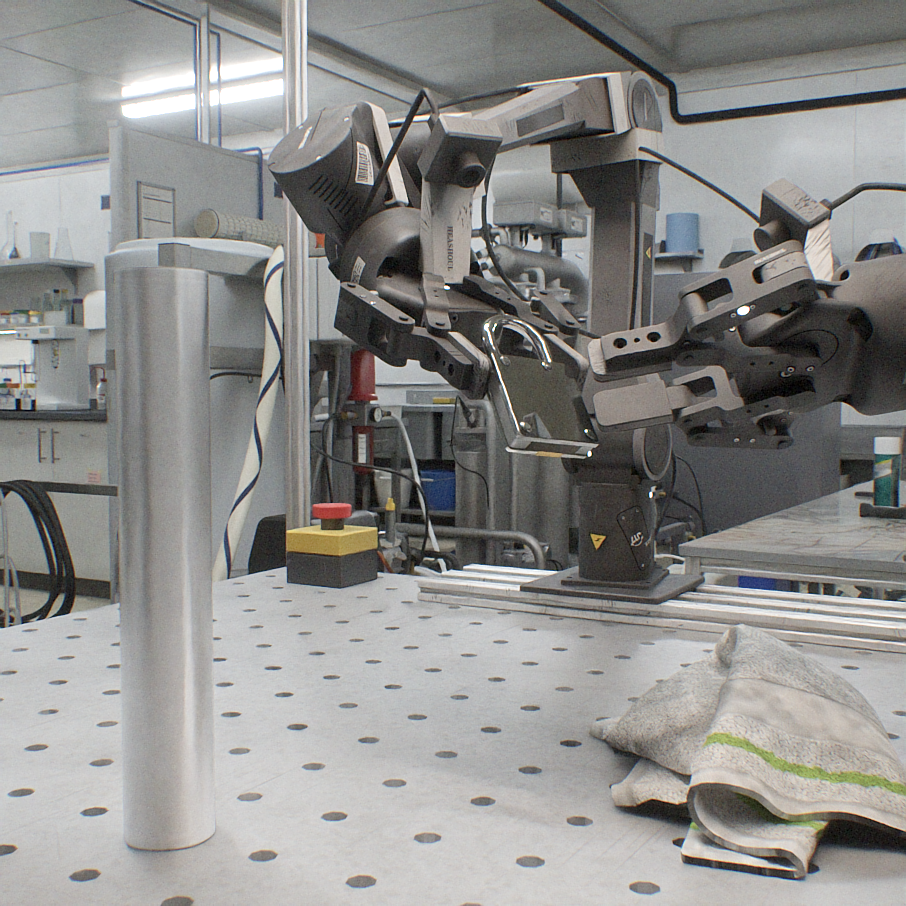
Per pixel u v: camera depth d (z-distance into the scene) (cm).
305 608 103.3
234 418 275.9
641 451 97.2
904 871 47.2
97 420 542.1
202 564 49.7
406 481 781.3
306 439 126.5
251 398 278.7
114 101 793.1
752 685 56.0
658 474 100.2
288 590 112.4
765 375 55.6
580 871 47.2
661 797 52.7
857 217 676.5
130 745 49.4
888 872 47.1
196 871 47.2
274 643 89.2
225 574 252.6
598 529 99.8
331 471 293.9
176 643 48.9
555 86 90.2
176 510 48.6
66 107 810.1
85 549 547.8
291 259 125.1
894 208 666.0
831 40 653.3
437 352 58.2
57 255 613.4
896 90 656.0
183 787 49.4
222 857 48.6
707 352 53.5
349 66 688.5
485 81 741.0
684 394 58.2
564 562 400.4
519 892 45.3
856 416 682.6
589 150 96.2
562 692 74.9
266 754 62.3
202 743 50.0
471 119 62.1
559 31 636.8
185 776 49.4
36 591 572.5
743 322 52.1
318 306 272.6
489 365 55.8
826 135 682.9
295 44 122.8
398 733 66.0
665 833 51.3
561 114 88.1
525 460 374.4
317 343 279.9
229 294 273.7
